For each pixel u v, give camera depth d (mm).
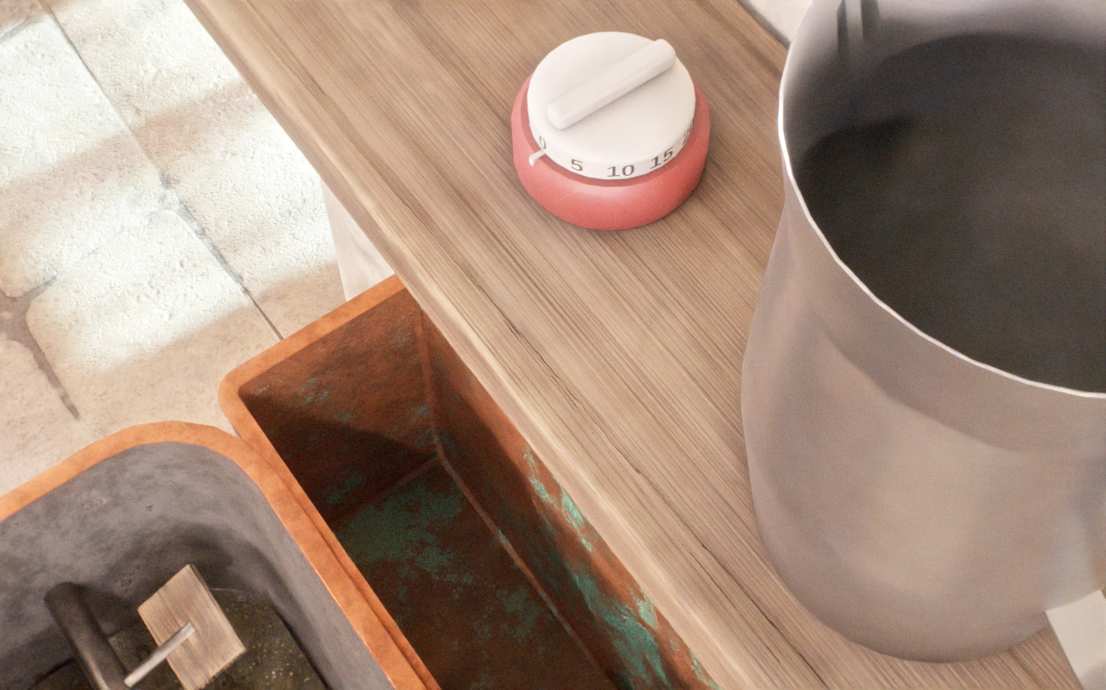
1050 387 329
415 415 1325
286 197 2263
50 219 2250
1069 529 397
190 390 2107
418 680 1006
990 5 422
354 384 1226
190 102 2354
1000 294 528
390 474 1377
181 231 2237
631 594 1111
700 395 558
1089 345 514
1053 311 519
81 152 2310
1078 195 477
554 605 1333
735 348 567
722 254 588
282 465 1095
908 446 384
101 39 2420
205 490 1140
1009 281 522
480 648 1317
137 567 1198
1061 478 374
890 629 476
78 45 2418
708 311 575
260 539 1153
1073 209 483
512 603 1337
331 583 1040
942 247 518
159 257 2215
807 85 397
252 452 1089
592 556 1148
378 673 1026
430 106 625
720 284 581
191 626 1116
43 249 2224
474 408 1220
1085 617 442
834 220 490
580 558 1181
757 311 450
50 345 2146
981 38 429
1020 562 411
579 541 1158
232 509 1147
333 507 1357
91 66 2397
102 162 2300
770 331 426
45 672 1217
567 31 643
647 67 576
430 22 647
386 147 615
